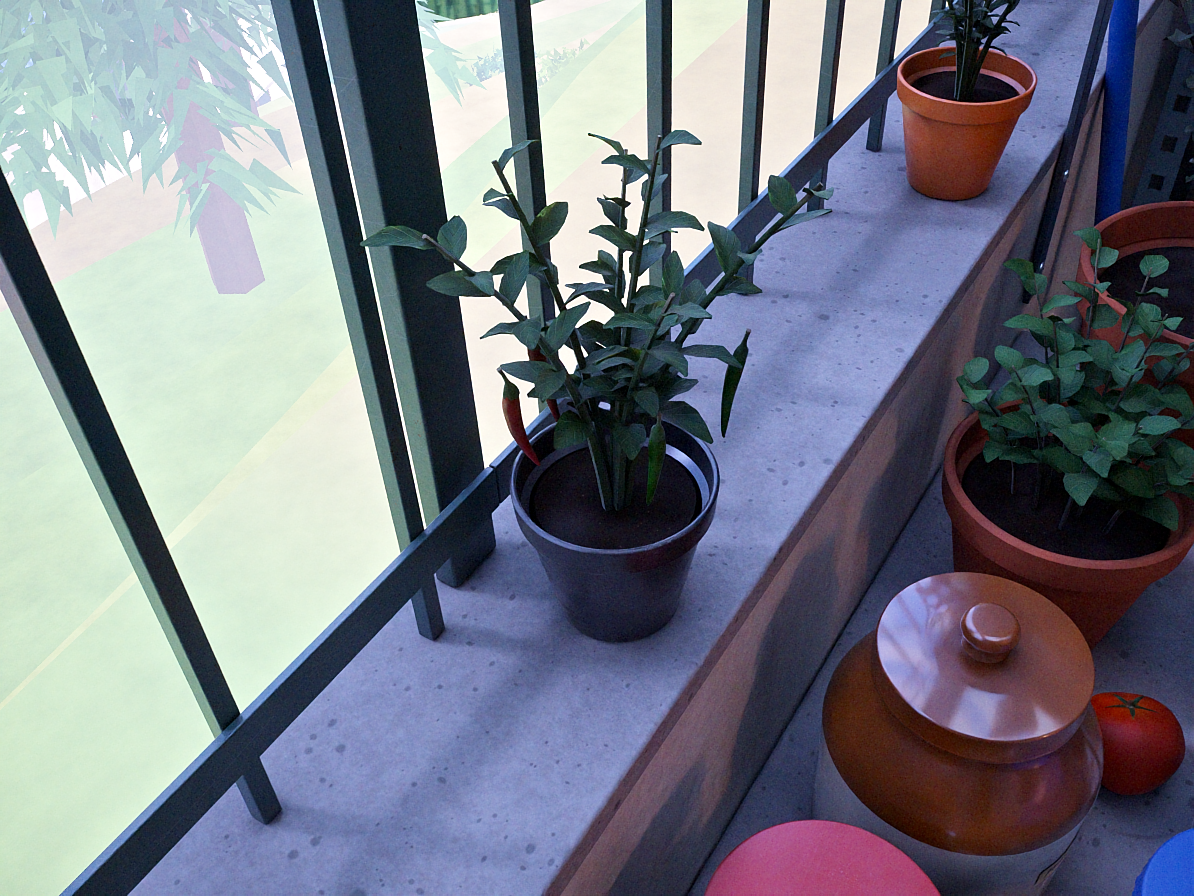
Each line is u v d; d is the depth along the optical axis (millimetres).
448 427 516
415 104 421
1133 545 708
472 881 461
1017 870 587
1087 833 691
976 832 567
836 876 521
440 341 487
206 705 426
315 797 492
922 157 815
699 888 675
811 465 633
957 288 753
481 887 459
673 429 537
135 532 361
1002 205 826
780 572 610
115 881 403
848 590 789
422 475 526
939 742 556
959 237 797
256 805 472
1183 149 1325
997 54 820
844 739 607
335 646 471
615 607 516
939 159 806
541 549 495
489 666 540
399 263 445
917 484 881
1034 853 578
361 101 399
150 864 416
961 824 567
